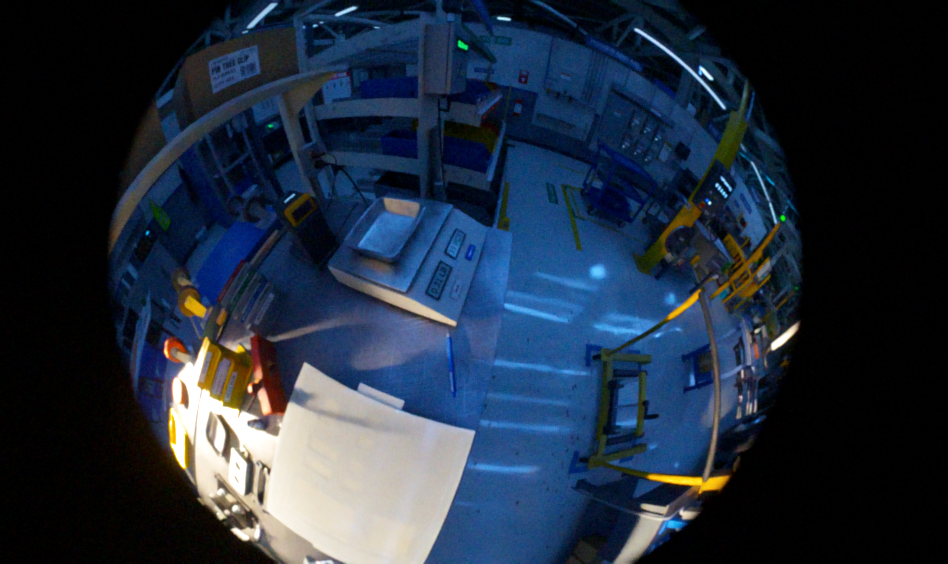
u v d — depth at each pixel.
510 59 2.290
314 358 0.327
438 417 0.291
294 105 0.318
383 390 0.312
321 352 0.338
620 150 2.838
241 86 0.089
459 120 0.692
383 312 0.409
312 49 0.916
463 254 0.452
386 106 0.680
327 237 0.446
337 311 0.398
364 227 0.409
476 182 0.923
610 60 1.503
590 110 2.567
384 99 0.652
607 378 0.952
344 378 0.314
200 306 0.246
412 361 0.353
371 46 0.429
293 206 0.315
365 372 0.329
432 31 0.270
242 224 0.503
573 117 2.844
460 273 0.425
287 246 0.501
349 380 0.314
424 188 0.874
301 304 0.396
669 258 1.536
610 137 2.730
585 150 3.315
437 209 0.485
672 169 2.463
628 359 1.025
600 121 2.640
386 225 0.441
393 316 0.405
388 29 0.364
